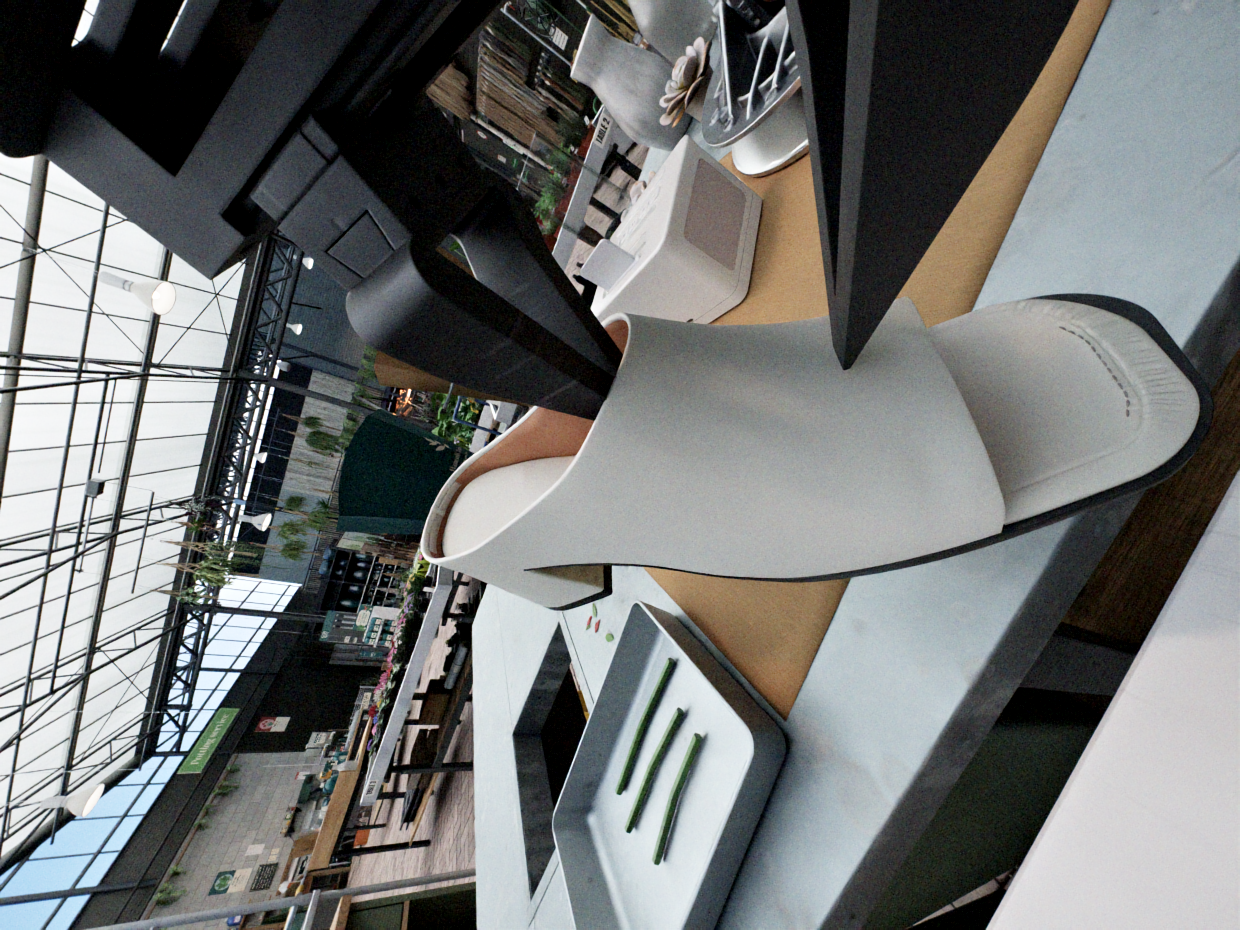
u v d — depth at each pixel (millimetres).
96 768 9027
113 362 6339
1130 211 150
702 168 335
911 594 177
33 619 6776
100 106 56
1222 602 119
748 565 128
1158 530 541
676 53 647
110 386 6570
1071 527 140
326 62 51
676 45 637
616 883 281
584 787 321
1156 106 152
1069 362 103
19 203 4963
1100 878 124
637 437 101
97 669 7500
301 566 17325
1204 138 139
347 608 13983
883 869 176
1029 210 179
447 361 78
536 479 184
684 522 114
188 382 7742
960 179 56
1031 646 159
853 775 176
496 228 95
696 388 100
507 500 185
